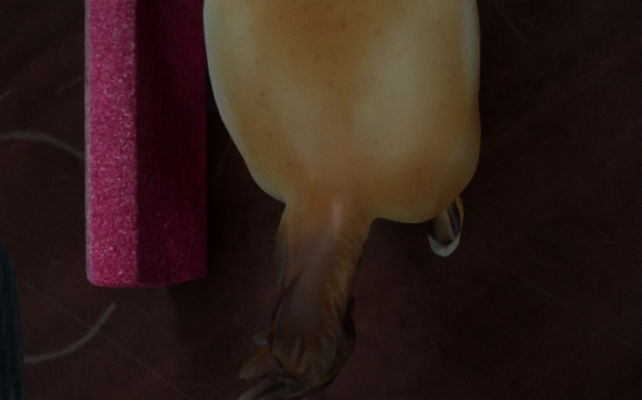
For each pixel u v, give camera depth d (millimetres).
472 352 348
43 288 369
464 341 348
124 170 301
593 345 342
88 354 368
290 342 260
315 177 236
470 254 347
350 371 354
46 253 369
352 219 239
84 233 367
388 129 230
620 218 340
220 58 236
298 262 244
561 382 344
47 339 370
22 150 369
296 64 227
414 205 241
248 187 358
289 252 247
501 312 346
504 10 343
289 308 252
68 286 368
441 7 225
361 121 229
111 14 300
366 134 230
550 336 344
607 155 340
